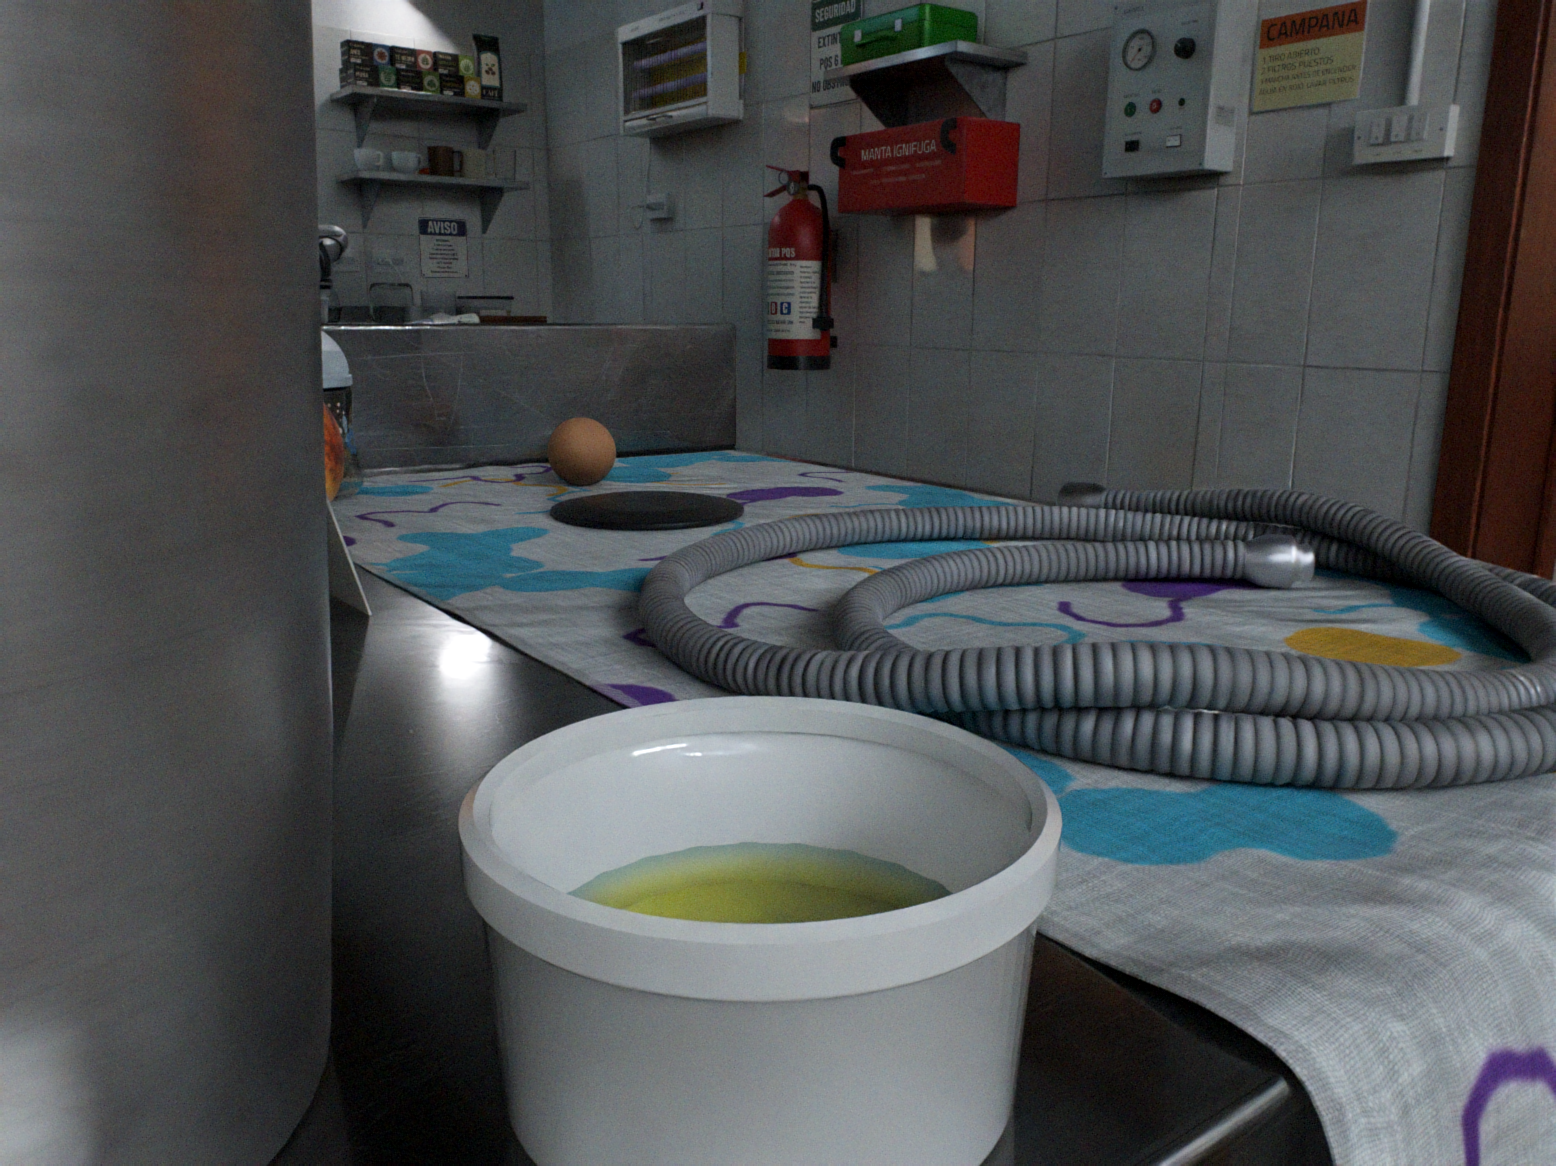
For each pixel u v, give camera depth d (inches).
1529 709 11.72
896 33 98.28
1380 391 77.63
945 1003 5.76
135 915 5.24
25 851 4.79
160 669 5.15
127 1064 5.34
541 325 34.44
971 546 23.08
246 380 5.46
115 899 5.14
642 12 142.20
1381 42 74.86
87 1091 5.21
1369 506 79.14
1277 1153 7.26
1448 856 9.87
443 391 33.07
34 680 4.70
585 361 35.43
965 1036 5.93
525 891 5.69
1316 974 8.08
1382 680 11.64
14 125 4.31
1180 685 11.42
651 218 144.27
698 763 8.30
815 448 125.76
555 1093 6.00
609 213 154.04
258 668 5.76
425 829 10.56
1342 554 20.79
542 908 5.59
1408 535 19.29
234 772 5.64
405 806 11.04
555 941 5.57
